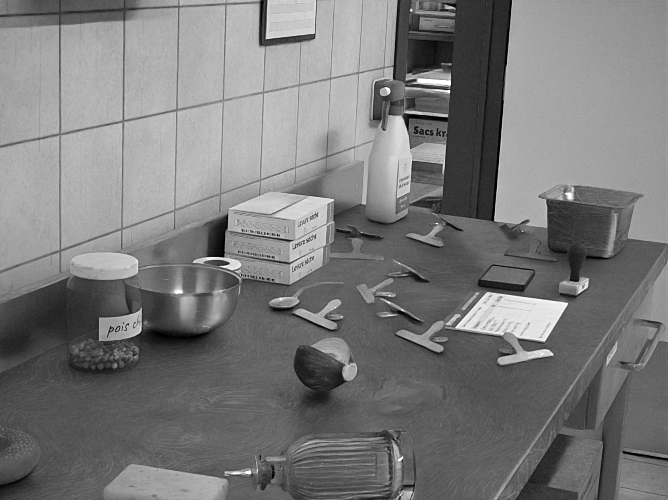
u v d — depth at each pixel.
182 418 1.390
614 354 1.960
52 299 1.578
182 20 1.853
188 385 1.494
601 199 2.342
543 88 3.573
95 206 1.699
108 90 1.690
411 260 2.146
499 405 1.480
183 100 1.888
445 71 5.520
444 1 3.828
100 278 1.487
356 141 2.602
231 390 1.484
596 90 3.527
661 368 3.628
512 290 1.986
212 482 1.151
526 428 1.413
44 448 1.291
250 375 1.539
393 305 1.810
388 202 2.403
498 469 1.297
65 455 1.276
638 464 3.648
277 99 2.206
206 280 1.758
